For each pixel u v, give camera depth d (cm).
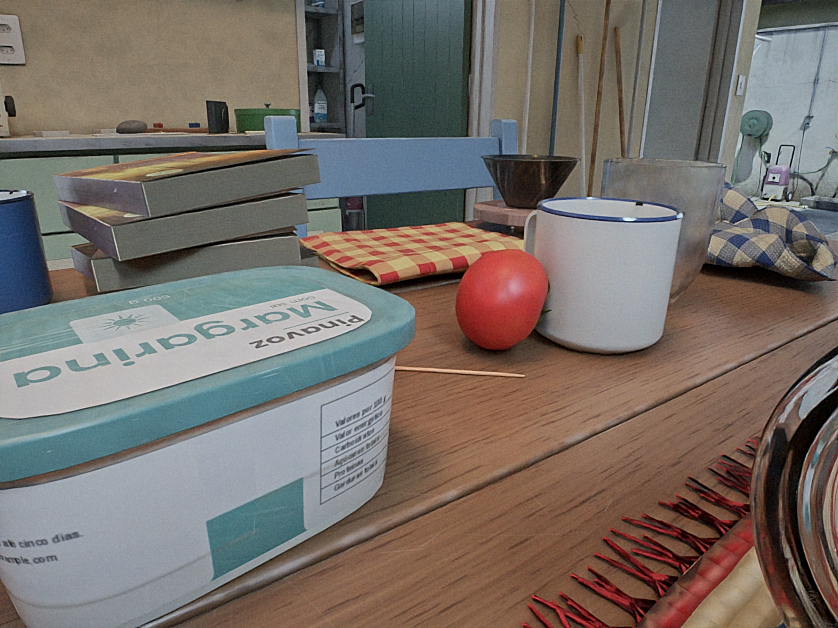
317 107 371.8
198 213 27.9
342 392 15.7
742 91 331.4
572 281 29.2
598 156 273.1
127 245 26.1
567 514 18.0
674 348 31.4
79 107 147.5
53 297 39.2
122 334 15.7
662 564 15.9
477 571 15.6
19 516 11.2
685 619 13.6
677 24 337.6
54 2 137.7
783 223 47.0
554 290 30.2
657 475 20.0
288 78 177.3
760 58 688.2
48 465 10.6
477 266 29.3
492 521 17.6
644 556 16.2
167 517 13.0
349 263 46.2
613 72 262.6
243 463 14.1
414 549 16.4
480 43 222.5
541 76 237.6
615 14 252.6
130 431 11.4
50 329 16.0
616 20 254.1
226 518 14.2
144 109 156.6
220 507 14.0
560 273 29.6
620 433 22.7
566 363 29.3
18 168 111.4
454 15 227.3
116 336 15.5
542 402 25.2
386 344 16.0
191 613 14.3
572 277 29.2
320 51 360.3
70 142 114.6
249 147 138.8
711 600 14.1
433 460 20.8
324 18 377.3
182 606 14.3
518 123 237.7
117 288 27.9
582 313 29.3
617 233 27.5
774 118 687.7
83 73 145.8
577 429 23.0
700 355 30.4
